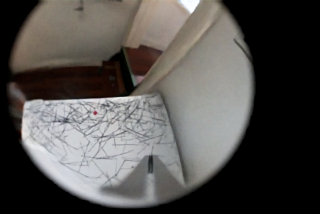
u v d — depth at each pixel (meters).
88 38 0.778
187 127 0.227
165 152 0.174
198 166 0.114
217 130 0.112
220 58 0.116
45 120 0.114
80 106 0.178
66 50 0.787
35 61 0.610
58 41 0.617
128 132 0.187
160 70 0.345
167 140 0.200
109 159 0.129
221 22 0.070
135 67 0.702
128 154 0.150
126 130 0.188
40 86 0.657
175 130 0.281
